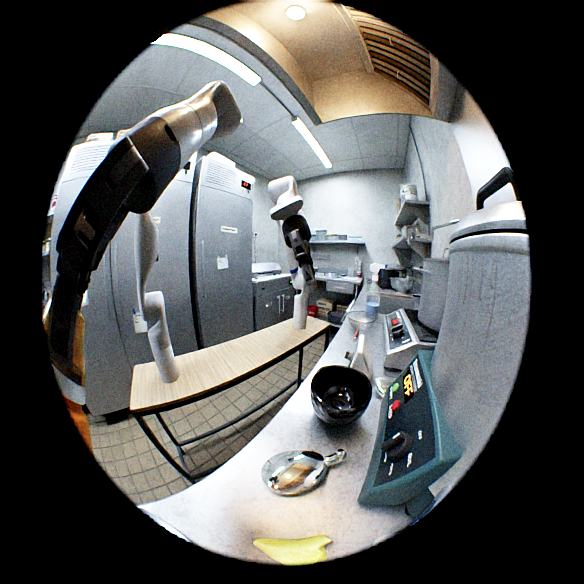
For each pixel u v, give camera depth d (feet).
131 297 2.270
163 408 1.051
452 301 0.344
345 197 8.117
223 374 1.812
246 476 0.402
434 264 1.036
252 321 5.945
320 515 0.192
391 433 0.386
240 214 4.951
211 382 1.622
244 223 5.156
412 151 3.522
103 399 1.005
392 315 1.816
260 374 5.161
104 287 1.535
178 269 3.360
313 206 9.413
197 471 1.443
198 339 4.390
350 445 0.562
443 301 0.915
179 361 1.854
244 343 2.662
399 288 4.193
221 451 2.167
